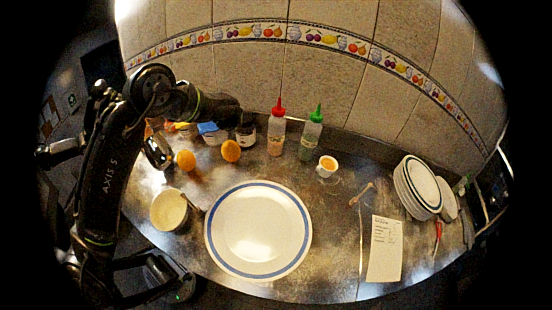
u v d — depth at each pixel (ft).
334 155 1.676
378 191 1.312
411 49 0.642
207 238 0.876
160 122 1.795
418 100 0.961
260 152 1.625
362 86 1.162
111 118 0.220
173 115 0.482
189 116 0.571
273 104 1.604
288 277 0.762
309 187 1.336
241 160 1.521
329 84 1.268
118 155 0.270
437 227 0.795
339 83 1.227
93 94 0.492
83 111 2.439
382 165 1.610
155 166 1.104
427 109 0.958
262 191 1.239
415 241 0.807
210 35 1.086
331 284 0.700
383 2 0.441
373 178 1.444
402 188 1.117
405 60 0.762
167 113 0.482
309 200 1.236
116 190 0.265
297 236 0.970
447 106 0.746
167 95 0.392
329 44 0.977
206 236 0.884
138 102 0.294
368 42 0.825
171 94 0.413
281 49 1.128
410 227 0.943
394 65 0.862
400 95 1.041
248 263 0.805
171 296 1.336
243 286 0.689
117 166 0.269
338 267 0.797
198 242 0.878
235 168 1.438
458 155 0.985
